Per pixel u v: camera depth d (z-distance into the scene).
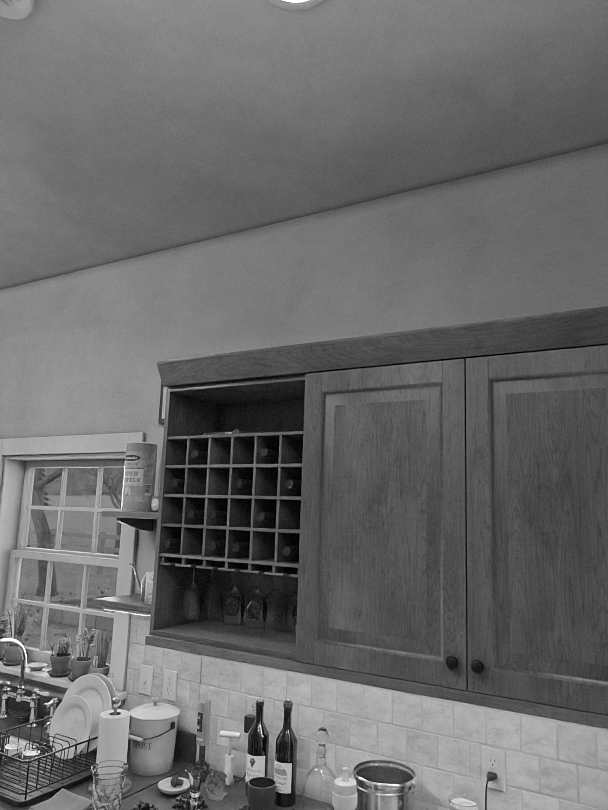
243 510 2.204
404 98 1.814
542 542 1.598
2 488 3.268
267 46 1.631
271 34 1.590
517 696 1.571
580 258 1.981
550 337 1.650
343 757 2.104
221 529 2.250
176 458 2.364
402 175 2.222
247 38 1.606
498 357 1.728
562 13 1.492
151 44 1.638
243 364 2.140
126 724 2.179
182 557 2.206
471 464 1.719
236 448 2.188
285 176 2.256
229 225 2.658
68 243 2.898
